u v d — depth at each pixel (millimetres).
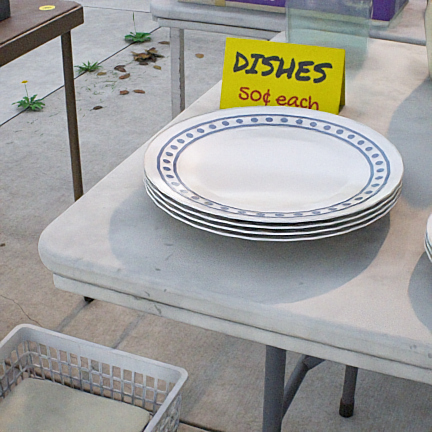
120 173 869
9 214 2291
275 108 920
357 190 770
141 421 1385
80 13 1585
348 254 728
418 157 902
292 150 862
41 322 1854
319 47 973
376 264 714
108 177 861
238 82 1009
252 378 1687
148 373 1438
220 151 860
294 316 653
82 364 1726
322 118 900
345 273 702
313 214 721
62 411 1416
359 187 776
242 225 705
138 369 1444
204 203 739
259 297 673
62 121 2866
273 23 1381
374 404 1609
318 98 983
